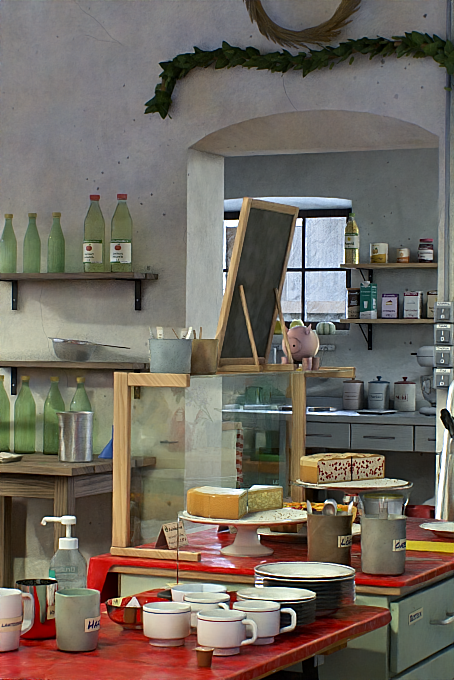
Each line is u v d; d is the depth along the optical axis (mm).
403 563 3212
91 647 2641
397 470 8964
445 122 5696
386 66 5821
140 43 6252
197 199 6278
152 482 6229
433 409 8334
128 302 6273
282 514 3493
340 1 5900
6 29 6524
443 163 5749
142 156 6247
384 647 3158
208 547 3598
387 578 3166
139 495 6184
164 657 2600
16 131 6498
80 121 6369
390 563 3190
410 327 8933
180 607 2744
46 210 6435
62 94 6406
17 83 6497
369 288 8817
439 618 3388
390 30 5816
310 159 9191
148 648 2672
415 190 8921
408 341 8938
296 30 5901
